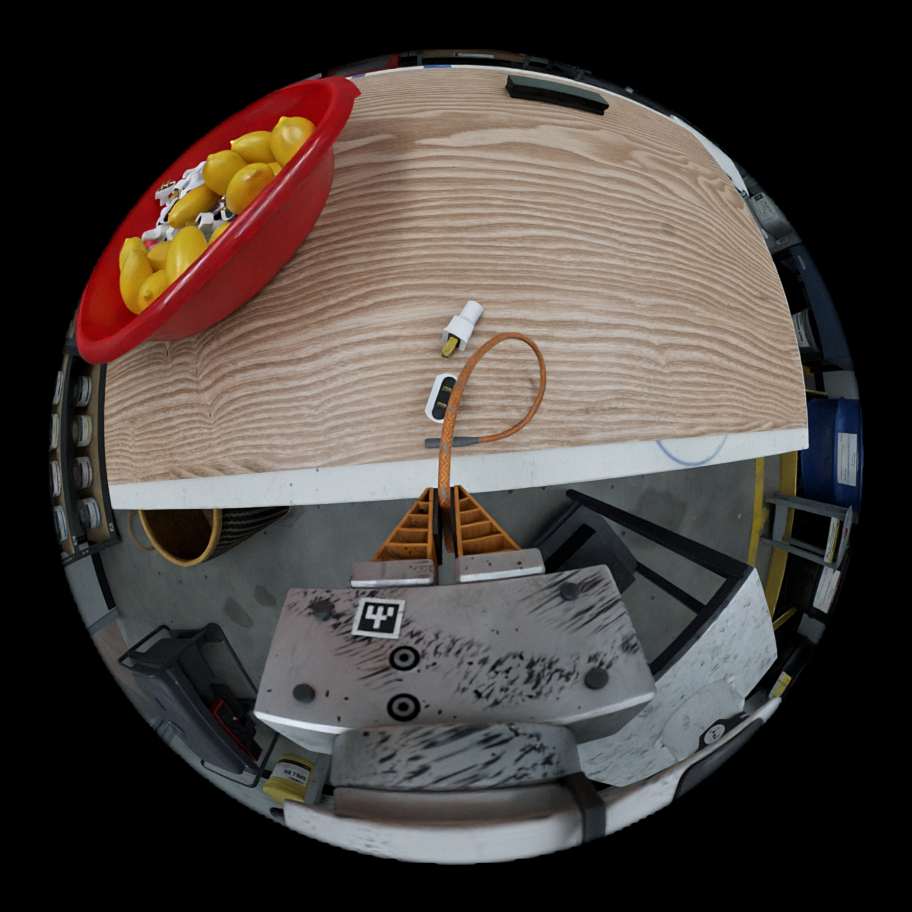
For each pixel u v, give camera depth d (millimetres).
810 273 691
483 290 311
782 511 1189
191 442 305
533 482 327
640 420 326
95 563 1068
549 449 326
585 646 81
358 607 99
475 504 154
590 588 98
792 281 1122
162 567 1172
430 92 286
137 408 298
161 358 297
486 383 317
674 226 315
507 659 81
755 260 323
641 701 63
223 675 1216
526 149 301
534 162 303
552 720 64
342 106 160
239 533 900
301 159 162
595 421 324
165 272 214
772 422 337
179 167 200
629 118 299
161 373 298
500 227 308
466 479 324
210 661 1209
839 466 797
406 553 137
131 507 307
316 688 74
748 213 318
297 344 306
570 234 311
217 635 1203
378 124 289
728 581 398
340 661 83
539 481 327
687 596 805
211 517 1158
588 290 316
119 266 214
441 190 302
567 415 322
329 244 301
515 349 316
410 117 290
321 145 166
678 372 325
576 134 301
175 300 168
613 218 312
